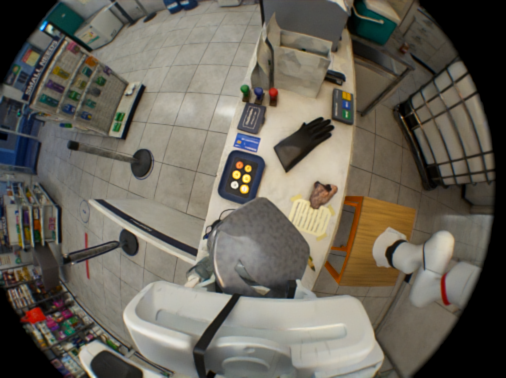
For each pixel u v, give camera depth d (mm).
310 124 538
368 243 591
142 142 1736
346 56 534
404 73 583
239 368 69
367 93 1028
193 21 1772
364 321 80
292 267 196
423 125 904
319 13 366
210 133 1595
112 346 1505
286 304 120
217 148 1575
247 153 574
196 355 63
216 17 1706
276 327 95
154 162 1689
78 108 1141
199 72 1666
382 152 1296
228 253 175
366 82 916
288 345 76
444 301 125
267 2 385
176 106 1684
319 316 100
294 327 93
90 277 1870
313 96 546
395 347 659
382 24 385
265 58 468
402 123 1244
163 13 1941
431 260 245
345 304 107
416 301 233
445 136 664
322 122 534
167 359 70
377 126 1311
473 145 347
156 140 1701
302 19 427
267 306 119
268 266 183
